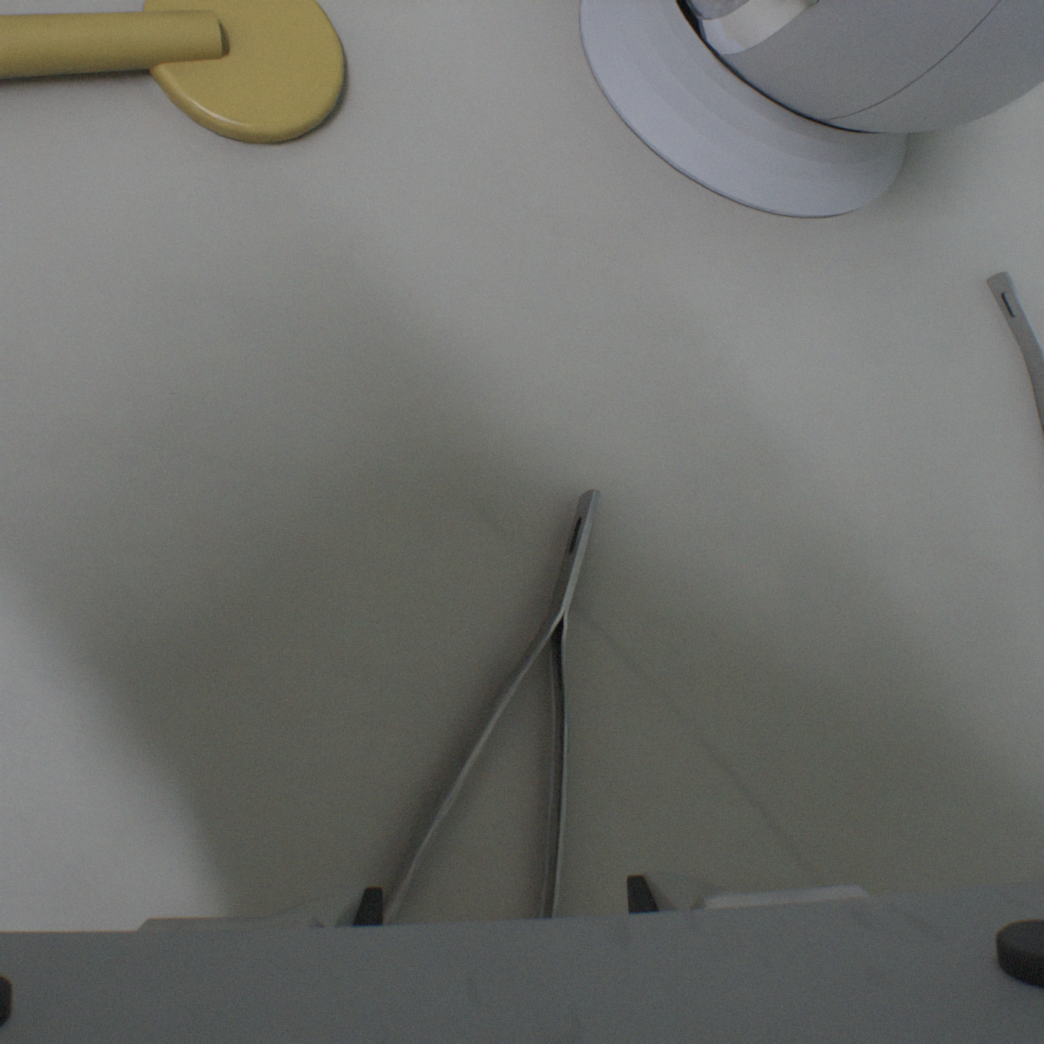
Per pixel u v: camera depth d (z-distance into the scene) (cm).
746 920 5.9
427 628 14.5
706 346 19.0
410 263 17.4
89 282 15.0
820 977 5.0
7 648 12.4
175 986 5.2
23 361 14.1
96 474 13.8
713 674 15.9
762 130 20.0
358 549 14.7
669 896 8.9
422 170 18.4
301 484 14.8
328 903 9.2
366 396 15.9
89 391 14.3
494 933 5.9
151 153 16.4
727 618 16.5
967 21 15.2
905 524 18.9
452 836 13.3
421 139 18.7
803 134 19.9
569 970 5.3
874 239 22.3
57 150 15.8
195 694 13.0
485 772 13.9
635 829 14.3
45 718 12.2
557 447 16.8
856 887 7.6
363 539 14.8
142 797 12.2
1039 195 25.7
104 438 14.1
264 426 15.0
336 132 18.0
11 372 14.0
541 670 14.9
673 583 16.4
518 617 15.1
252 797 12.7
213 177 16.7
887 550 18.4
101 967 5.4
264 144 17.3
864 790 16.0
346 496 15.0
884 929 5.6
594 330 18.2
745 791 15.2
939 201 23.9
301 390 15.5
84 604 13.0
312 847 12.6
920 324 21.6
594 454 17.0
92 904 11.4
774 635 16.7
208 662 13.2
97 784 12.1
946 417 20.6
